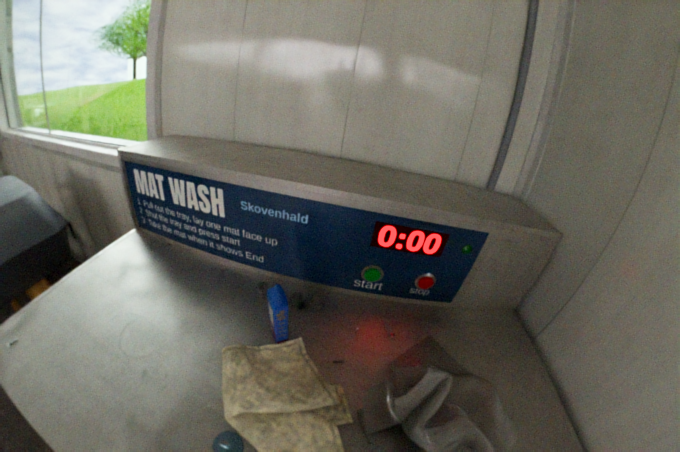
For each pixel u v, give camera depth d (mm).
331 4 414
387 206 345
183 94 527
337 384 250
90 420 104
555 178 407
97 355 175
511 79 429
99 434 98
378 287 413
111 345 198
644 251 173
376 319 379
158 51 474
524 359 291
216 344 271
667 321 111
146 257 382
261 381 223
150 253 396
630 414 101
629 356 145
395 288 410
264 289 393
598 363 189
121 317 245
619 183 236
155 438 126
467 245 355
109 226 812
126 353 200
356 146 544
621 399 125
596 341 210
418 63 450
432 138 515
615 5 191
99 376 153
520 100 423
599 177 282
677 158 132
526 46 373
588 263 279
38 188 857
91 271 291
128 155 364
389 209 347
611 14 207
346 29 437
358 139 537
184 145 450
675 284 115
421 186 433
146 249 402
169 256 407
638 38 166
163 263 384
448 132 504
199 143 481
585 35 286
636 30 166
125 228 789
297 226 377
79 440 79
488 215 351
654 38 138
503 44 399
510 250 354
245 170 358
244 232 397
